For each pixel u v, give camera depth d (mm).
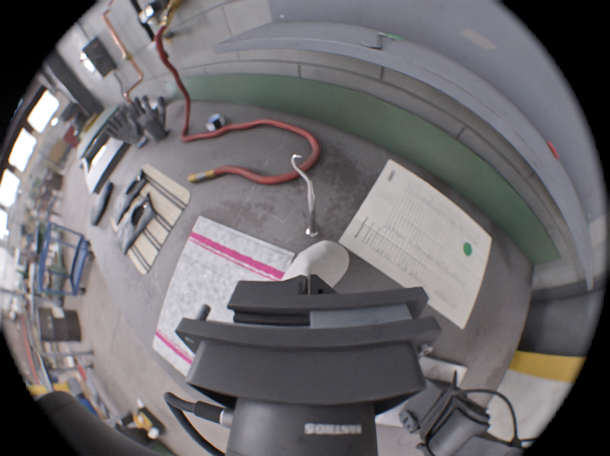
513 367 190
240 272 318
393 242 311
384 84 265
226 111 468
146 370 1026
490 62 71
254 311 70
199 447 763
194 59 367
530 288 221
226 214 359
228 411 53
